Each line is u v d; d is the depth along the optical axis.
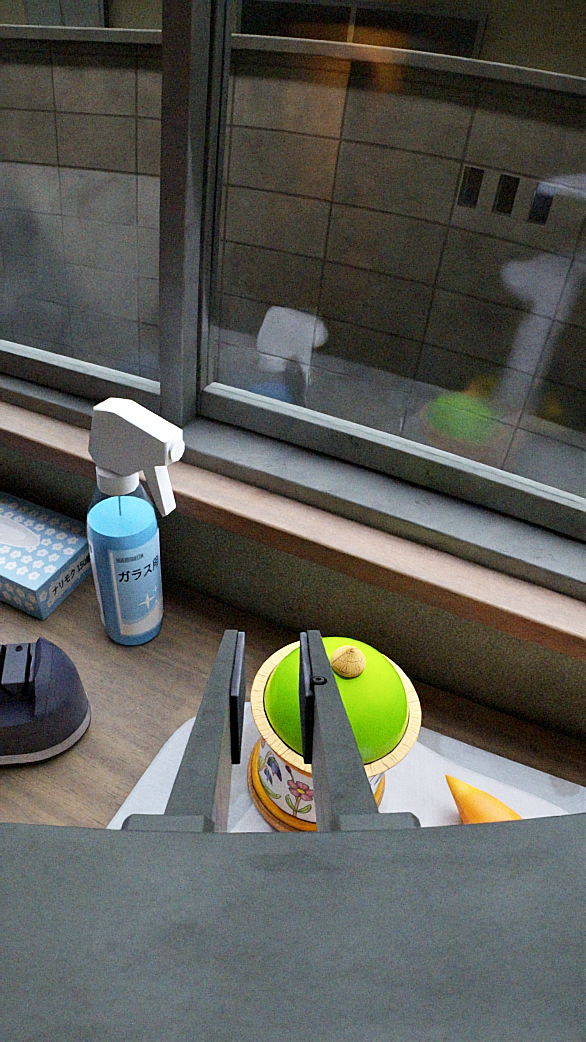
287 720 0.358
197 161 0.431
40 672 0.428
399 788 0.459
